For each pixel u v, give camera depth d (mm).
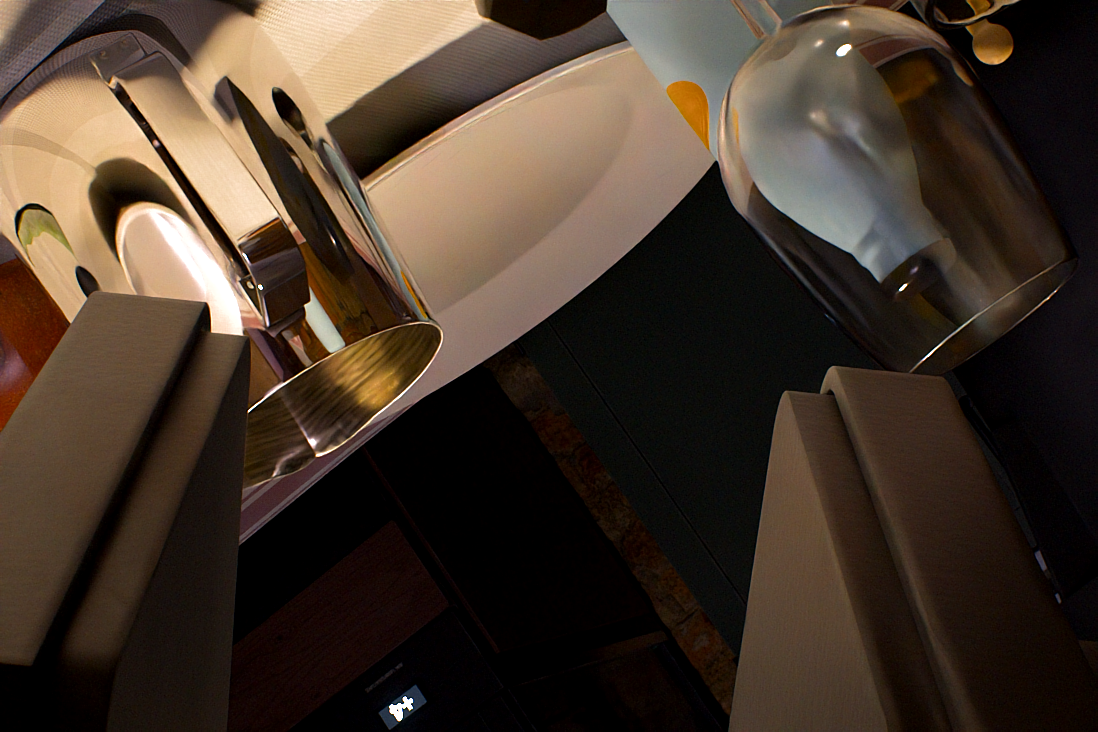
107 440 84
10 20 562
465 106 793
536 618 3295
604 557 3676
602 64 777
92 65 578
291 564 3215
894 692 74
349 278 572
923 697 74
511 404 3832
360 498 3181
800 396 102
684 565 3172
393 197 805
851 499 90
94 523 77
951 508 87
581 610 3452
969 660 74
